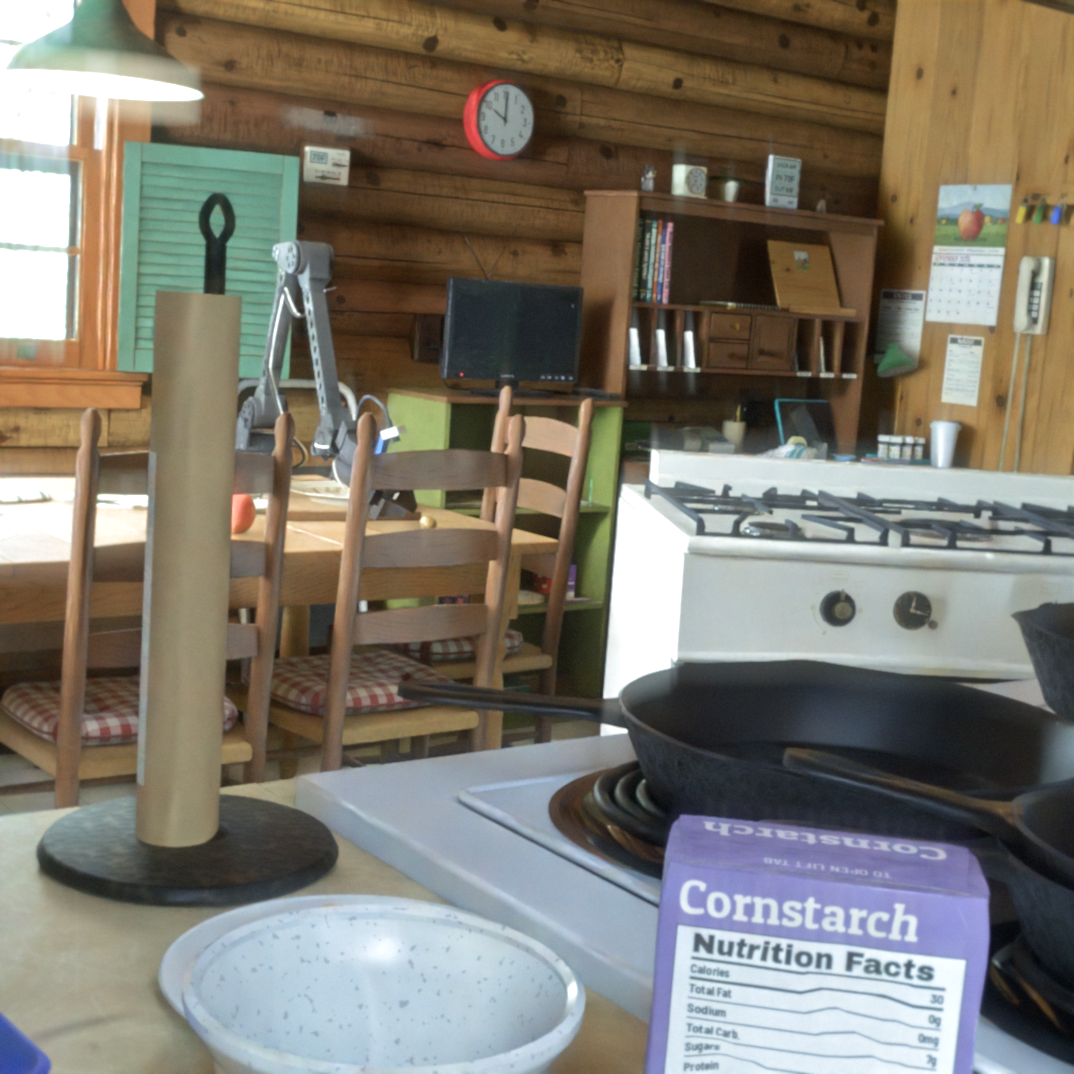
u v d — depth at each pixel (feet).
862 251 17.156
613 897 2.604
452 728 9.680
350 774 3.151
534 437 11.988
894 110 17.827
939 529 7.611
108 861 2.637
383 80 14.216
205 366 2.597
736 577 7.344
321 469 14.244
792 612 7.382
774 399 17.715
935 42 17.353
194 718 2.686
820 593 7.389
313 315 10.642
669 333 15.790
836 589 7.396
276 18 13.586
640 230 15.234
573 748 3.445
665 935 1.493
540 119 15.264
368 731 9.300
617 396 15.086
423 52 14.520
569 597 15.463
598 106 15.622
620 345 15.327
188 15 13.197
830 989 1.475
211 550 2.654
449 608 9.401
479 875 2.659
